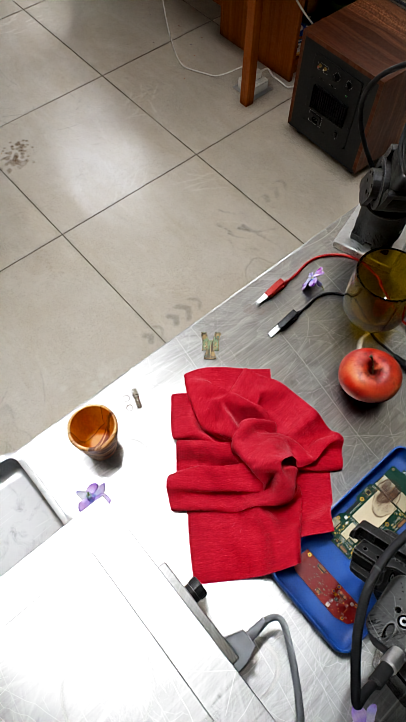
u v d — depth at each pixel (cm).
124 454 60.0
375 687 31.6
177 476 57.2
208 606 52.8
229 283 175.5
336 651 50.4
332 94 181.4
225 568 54.3
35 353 162.8
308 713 48.8
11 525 56.1
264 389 62.2
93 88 220.7
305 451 58.0
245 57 199.8
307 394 63.6
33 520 56.4
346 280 71.4
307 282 69.3
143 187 195.2
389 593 35.8
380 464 58.9
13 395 156.3
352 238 72.8
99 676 30.0
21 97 217.7
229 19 228.8
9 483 58.2
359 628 30.6
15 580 32.5
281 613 52.6
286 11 203.7
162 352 66.1
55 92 219.4
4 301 171.6
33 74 224.5
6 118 211.8
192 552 55.0
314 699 49.3
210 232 185.5
